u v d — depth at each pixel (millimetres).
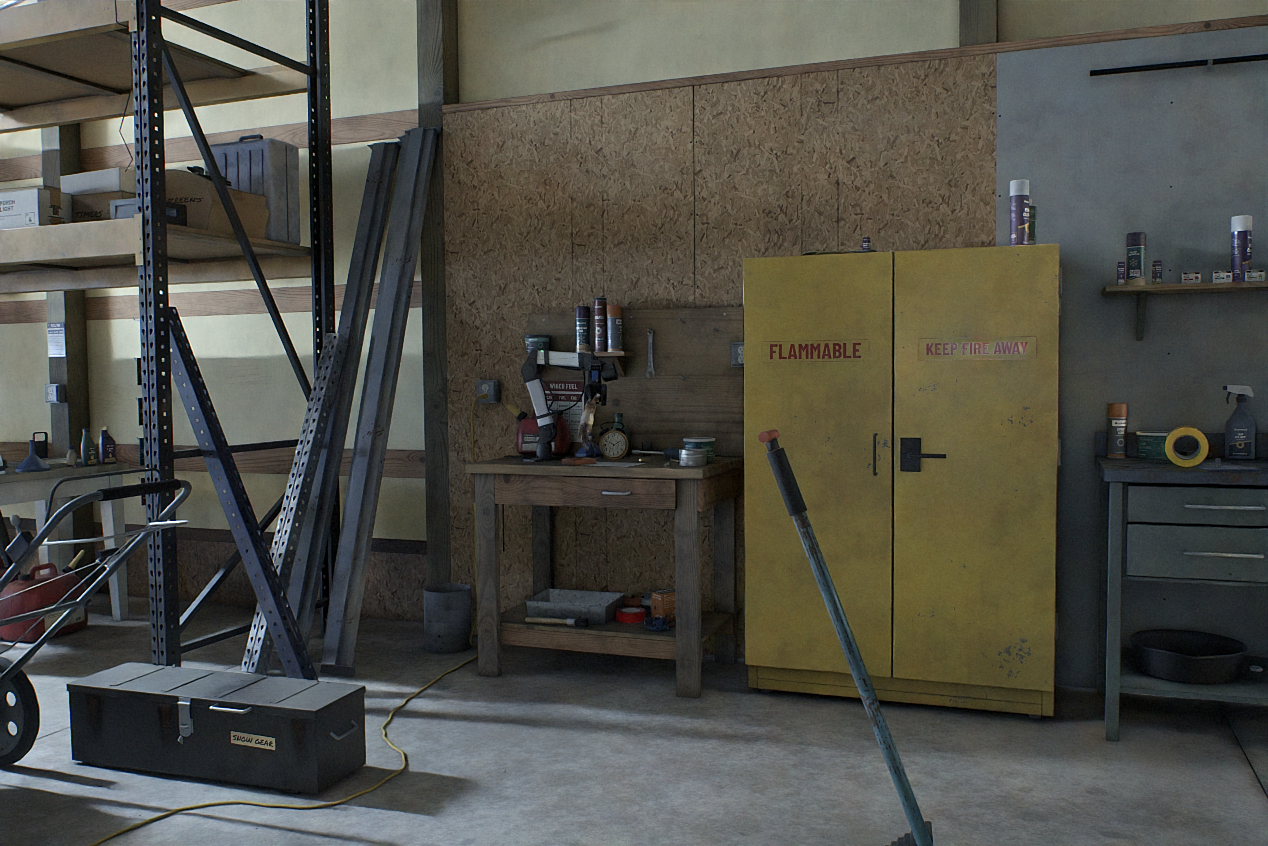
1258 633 3831
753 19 4529
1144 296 3756
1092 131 3941
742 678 4252
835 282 3802
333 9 5279
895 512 3770
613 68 4767
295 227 4864
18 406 6205
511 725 3707
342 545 4438
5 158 6140
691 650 3991
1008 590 3646
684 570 3985
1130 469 3414
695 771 3260
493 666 4300
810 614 3899
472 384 4936
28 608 4887
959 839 2759
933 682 3792
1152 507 3398
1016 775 3192
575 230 4709
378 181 5073
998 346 3615
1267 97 3731
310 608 4563
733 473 4352
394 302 4678
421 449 5230
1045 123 3998
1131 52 3879
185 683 3327
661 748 3465
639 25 4713
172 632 4034
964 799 3019
